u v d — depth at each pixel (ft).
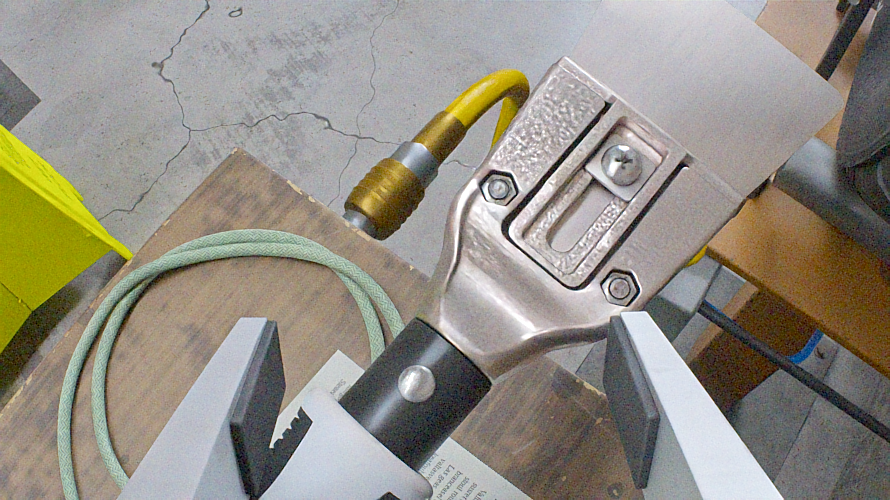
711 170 0.528
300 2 5.023
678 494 0.330
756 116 0.558
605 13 0.585
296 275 0.918
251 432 0.383
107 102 4.625
